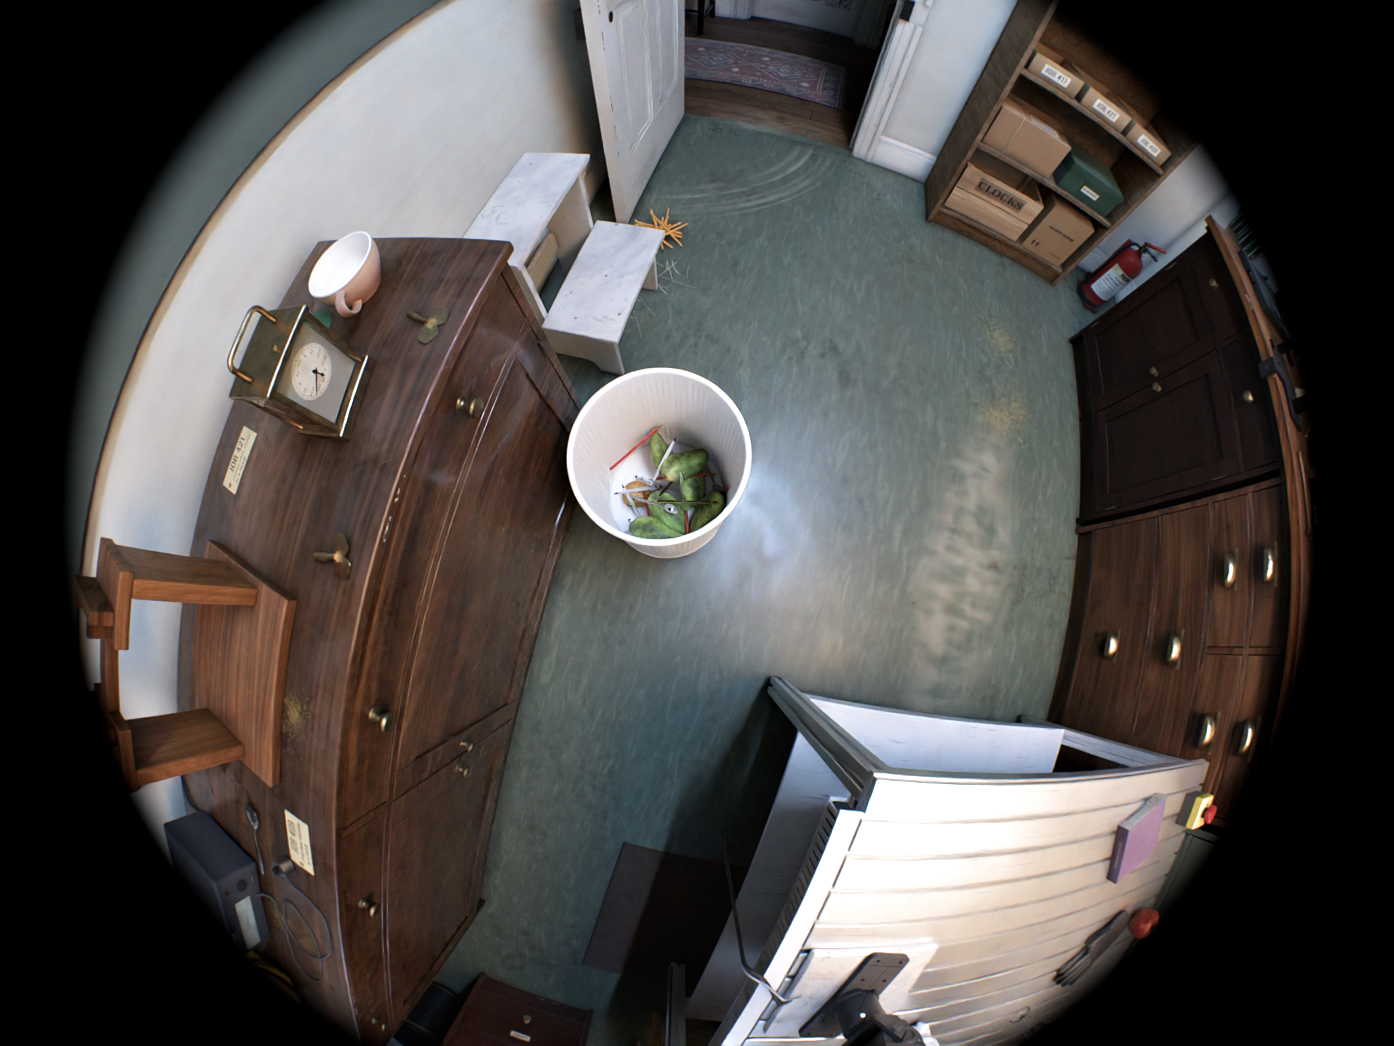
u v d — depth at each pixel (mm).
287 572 380
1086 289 1347
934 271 1384
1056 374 1320
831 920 381
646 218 1402
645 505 1163
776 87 1610
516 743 1085
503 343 554
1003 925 360
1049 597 1165
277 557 383
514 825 1035
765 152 1490
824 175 1469
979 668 1128
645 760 1084
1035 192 1126
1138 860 334
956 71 909
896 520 1209
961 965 348
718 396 828
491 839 1021
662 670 1132
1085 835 384
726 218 1405
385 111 465
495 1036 616
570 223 1086
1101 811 390
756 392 1274
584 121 1129
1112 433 1078
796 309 1331
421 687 544
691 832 1043
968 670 1127
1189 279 656
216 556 360
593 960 931
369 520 393
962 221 1366
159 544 329
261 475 401
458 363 468
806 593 1171
